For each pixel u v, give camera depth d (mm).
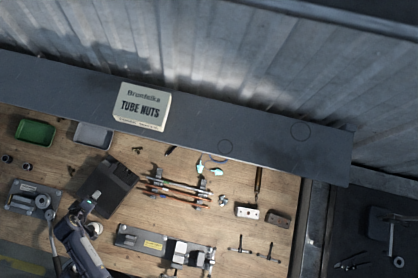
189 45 1154
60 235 1334
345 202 1799
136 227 1778
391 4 799
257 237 1774
